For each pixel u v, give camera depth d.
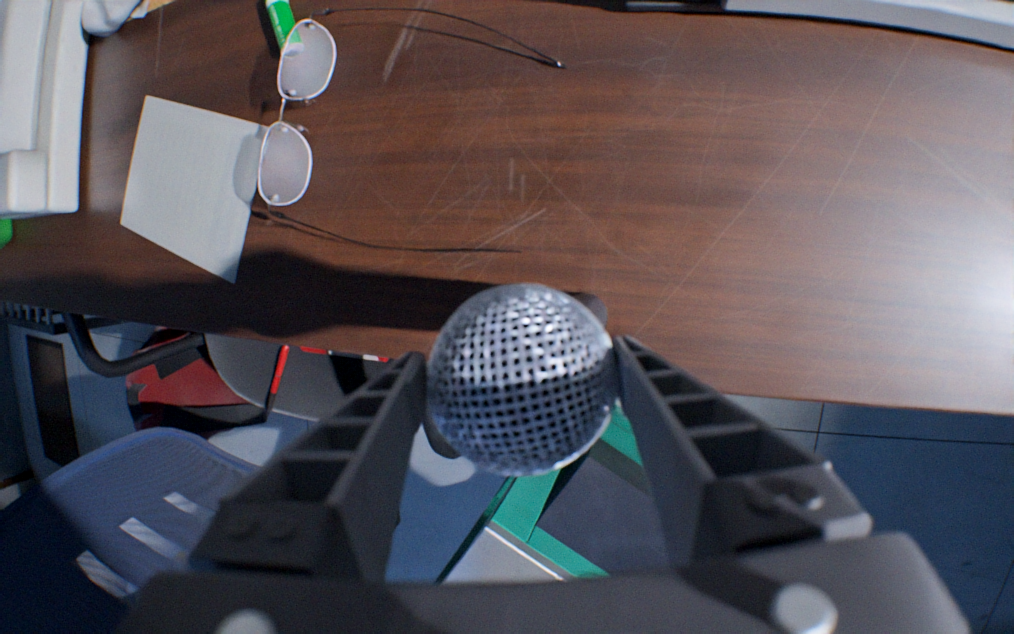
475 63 0.260
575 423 0.112
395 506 0.098
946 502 0.813
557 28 0.244
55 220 0.408
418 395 0.125
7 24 0.305
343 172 0.294
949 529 0.814
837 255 0.218
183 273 0.350
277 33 0.280
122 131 0.358
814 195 0.218
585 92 0.245
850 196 0.212
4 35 0.306
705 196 0.235
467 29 0.259
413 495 1.200
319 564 0.060
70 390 1.677
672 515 0.082
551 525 0.827
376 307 0.299
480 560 0.425
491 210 0.270
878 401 0.219
